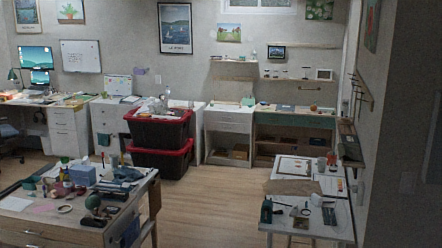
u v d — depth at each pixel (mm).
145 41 4807
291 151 4799
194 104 4694
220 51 4621
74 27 4976
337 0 4137
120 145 4896
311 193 2573
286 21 4331
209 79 4769
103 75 5102
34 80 5135
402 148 1727
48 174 2835
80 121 4759
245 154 4590
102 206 2383
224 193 4047
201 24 4570
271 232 2194
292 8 4380
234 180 4332
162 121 4027
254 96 4662
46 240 2244
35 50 4951
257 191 4092
